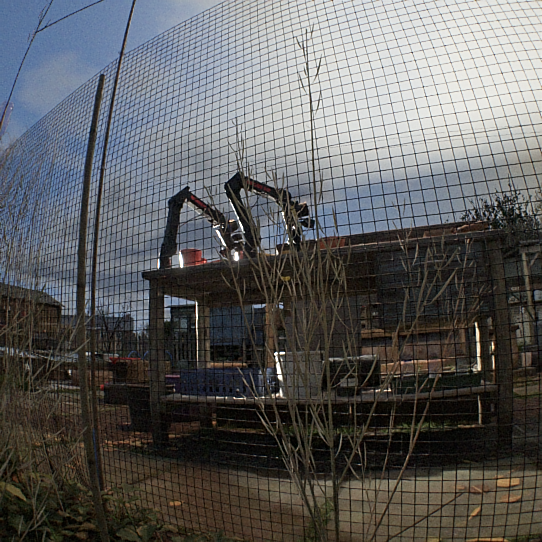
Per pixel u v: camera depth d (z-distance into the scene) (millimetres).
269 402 1542
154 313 1808
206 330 2221
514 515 629
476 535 594
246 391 1681
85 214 439
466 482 920
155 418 1705
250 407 2170
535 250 7015
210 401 1627
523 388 2416
